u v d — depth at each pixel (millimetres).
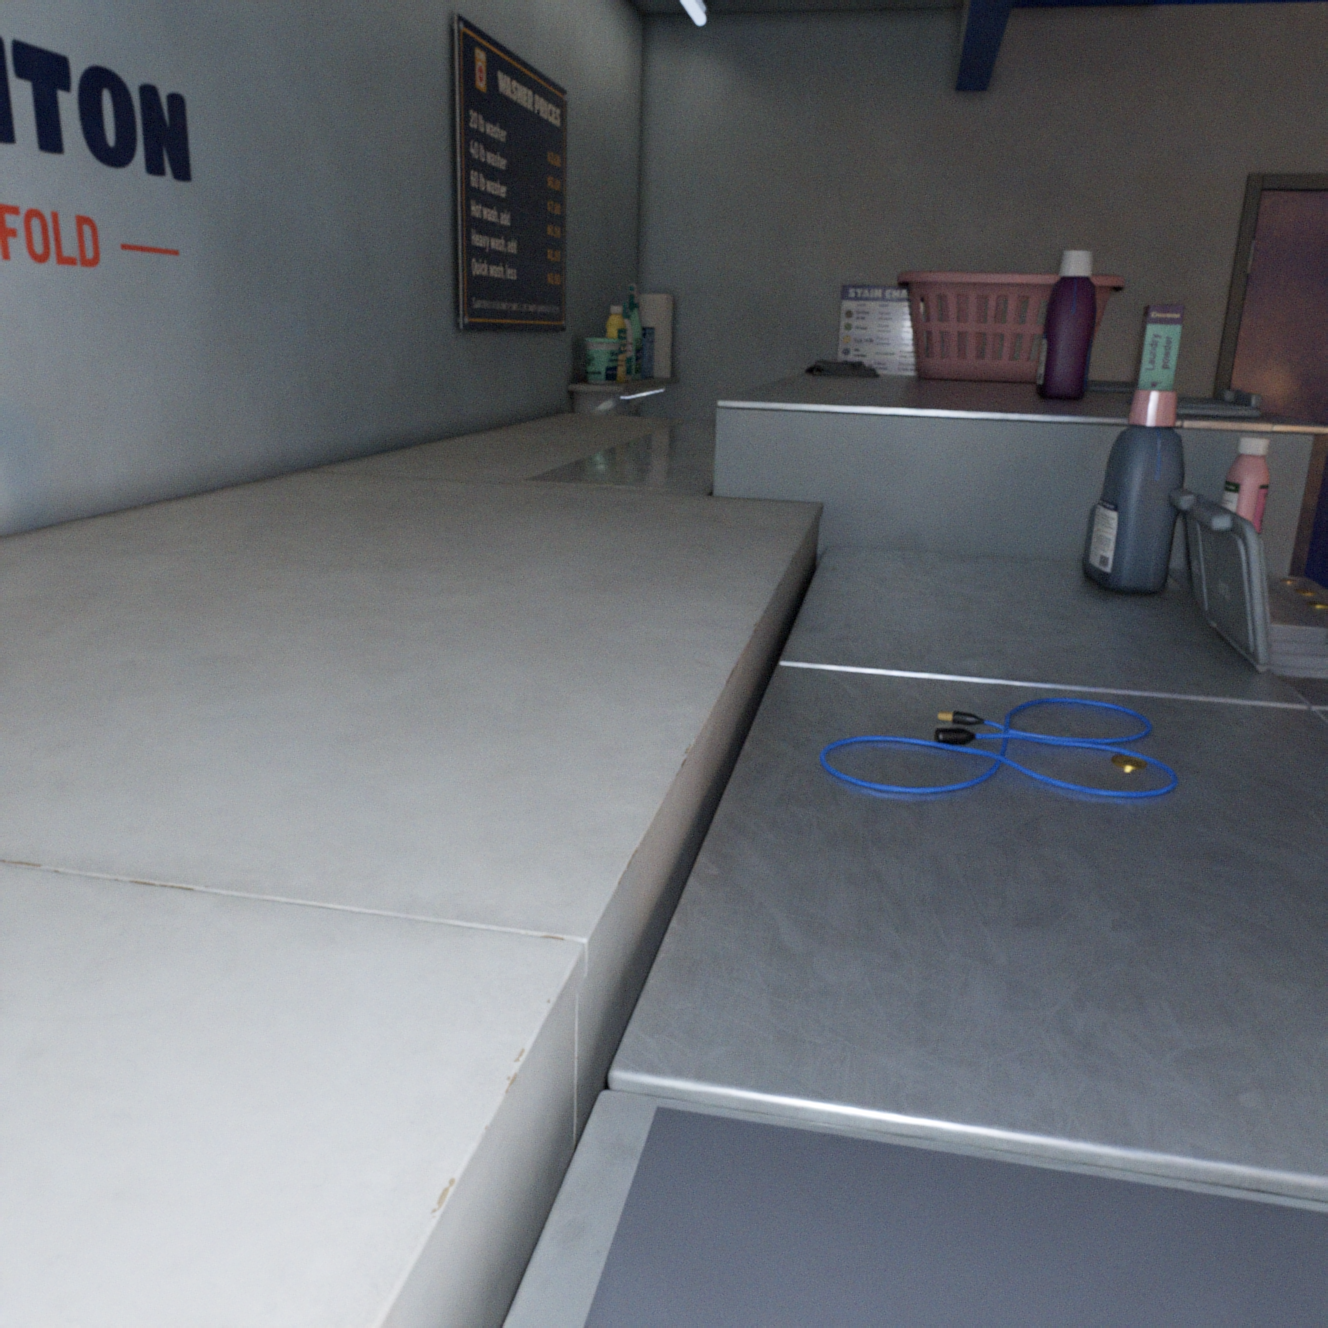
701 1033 534
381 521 1472
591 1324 375
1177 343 2129
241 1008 429
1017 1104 492
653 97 3990
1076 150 3776
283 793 623
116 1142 358
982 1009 561
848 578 1541
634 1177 440
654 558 1292
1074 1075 513
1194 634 1302
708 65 3928
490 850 564
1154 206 3774
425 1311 341
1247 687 1105
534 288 2992
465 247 2514
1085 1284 397
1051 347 2077
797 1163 451
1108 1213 430
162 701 764
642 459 2252
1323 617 1404
